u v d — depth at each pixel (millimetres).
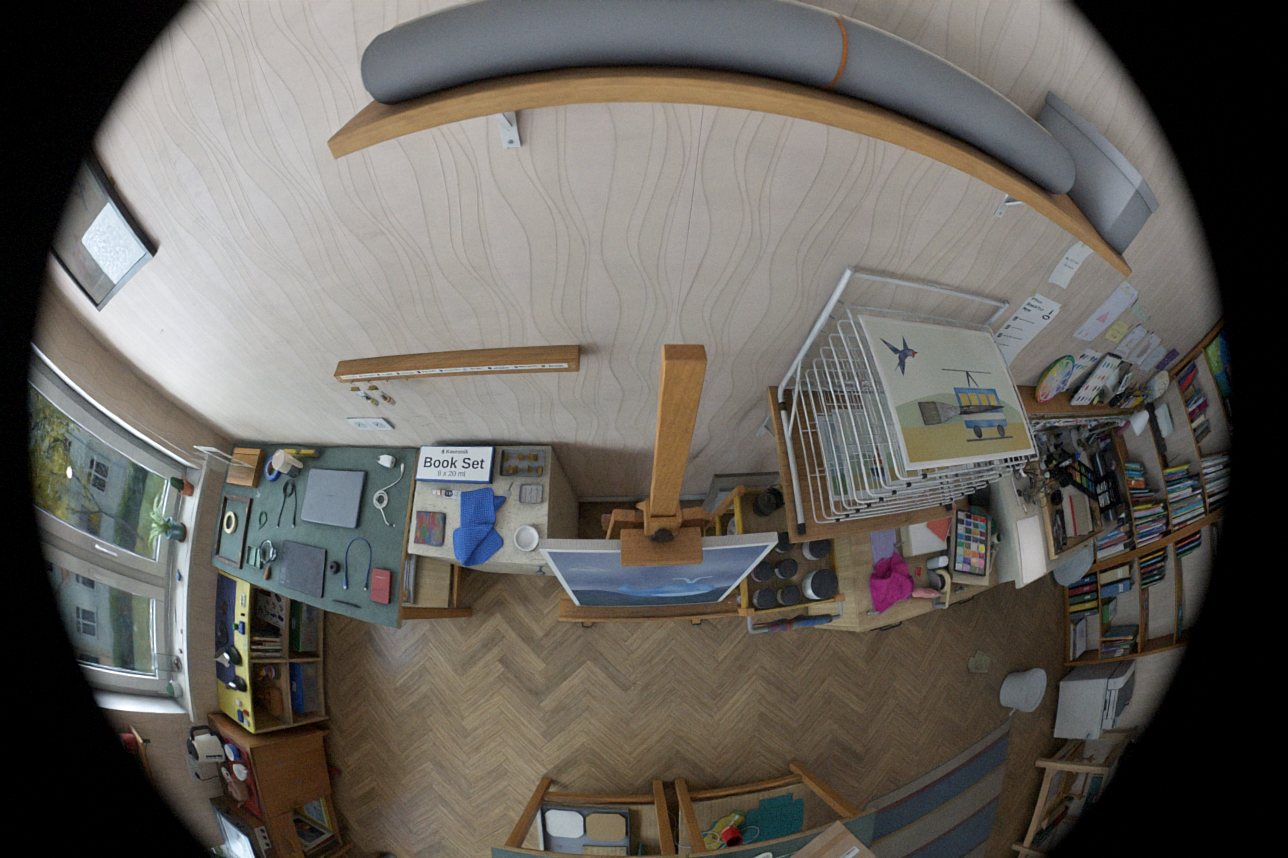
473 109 182
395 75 153
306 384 904
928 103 159
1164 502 655
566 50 163
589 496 1940
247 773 567
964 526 1256
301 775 875
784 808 1094
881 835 994
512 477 1227
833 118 183
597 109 375
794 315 729
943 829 874
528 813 981
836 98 180
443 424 1166
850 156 404
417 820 1121
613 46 162
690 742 1449
